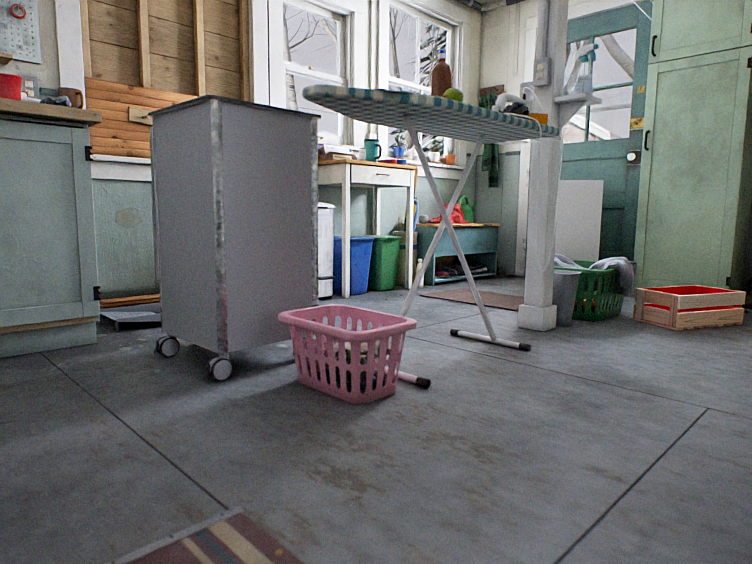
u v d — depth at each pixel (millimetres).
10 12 2165
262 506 937
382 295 3351
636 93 3705
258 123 1630
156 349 1863
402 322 1550
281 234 1734
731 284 3052
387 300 3161
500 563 791
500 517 911
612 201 3886
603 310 2636
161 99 2672
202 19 2802
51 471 1054
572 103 2244
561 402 1473
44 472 1049
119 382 1603
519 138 2114
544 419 1349
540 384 1627
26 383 1584
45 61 2299
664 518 913
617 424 1322
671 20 3131
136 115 2574
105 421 1306
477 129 1901
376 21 3673
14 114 1760
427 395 1518
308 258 1827
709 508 946
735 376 1730
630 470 1084
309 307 1852
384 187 3685
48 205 1854
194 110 1592
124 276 2626
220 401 1452
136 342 2091
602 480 1042
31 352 1916
